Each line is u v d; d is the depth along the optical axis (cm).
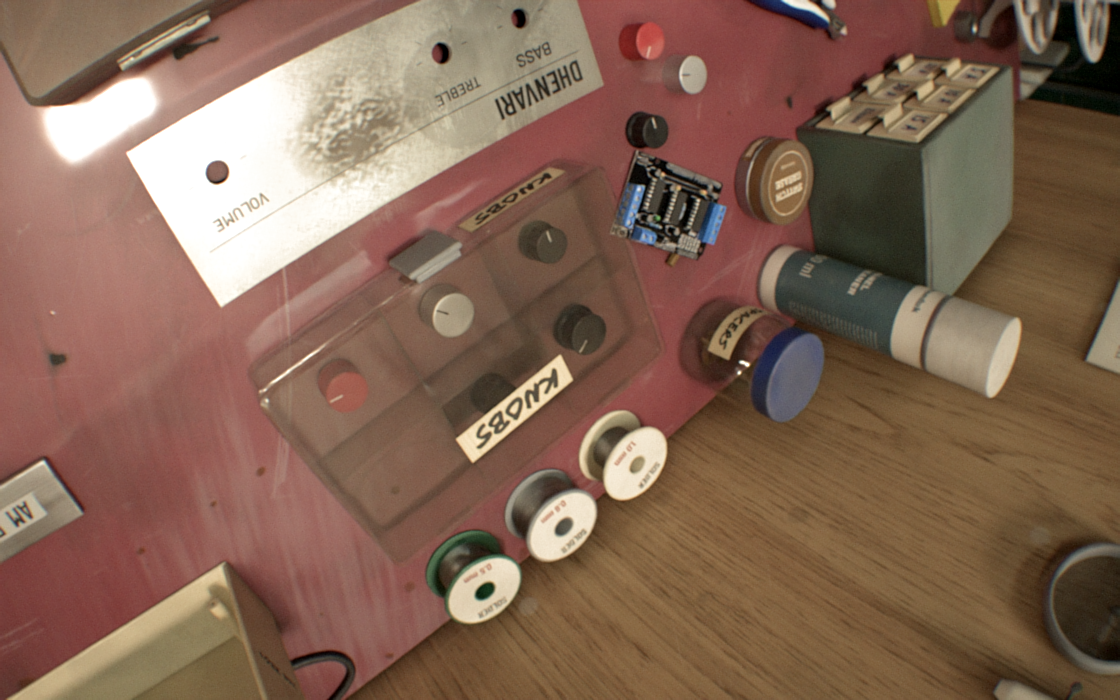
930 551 33.7
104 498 26.0
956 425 39.7
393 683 38.8
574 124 34.7
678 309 44.2
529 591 41.6
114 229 23.2
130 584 27.8
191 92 23.3
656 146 36.5
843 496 39.1
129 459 26.3
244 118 23.6
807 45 43.5
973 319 35.4
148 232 24.1
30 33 13.8
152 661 29.2
